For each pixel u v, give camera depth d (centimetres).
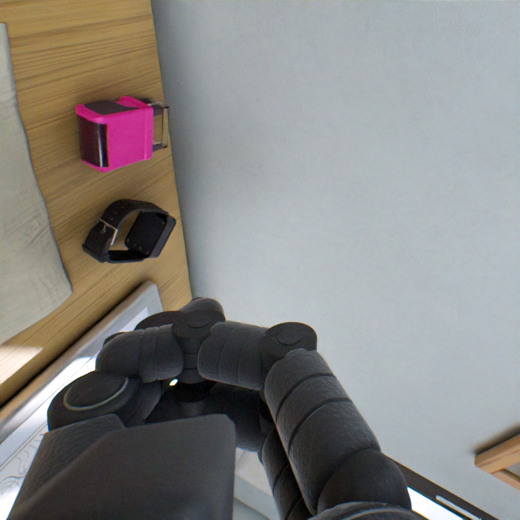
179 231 46.2
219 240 49.3
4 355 29.6
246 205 42.5
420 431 59.4
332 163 33.7
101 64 26.7
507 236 30.9
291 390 11.5
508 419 47.2
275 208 40.7
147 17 28.6
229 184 41.4
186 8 30.1
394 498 8.4
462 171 29.0
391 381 53.4
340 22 25.9
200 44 31.7
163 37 32.8
